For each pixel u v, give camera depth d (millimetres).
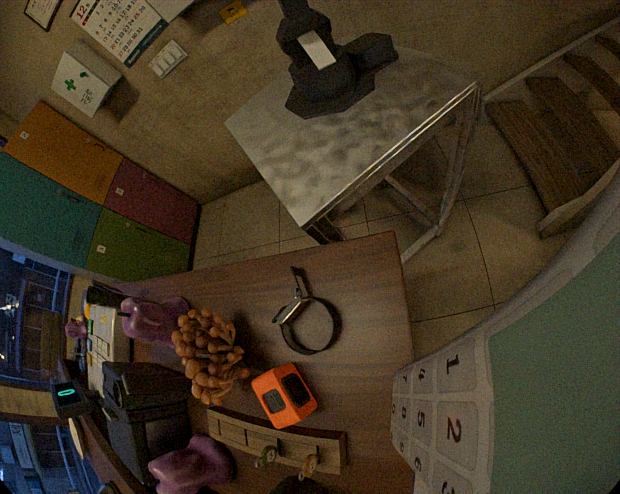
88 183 932
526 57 576
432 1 499
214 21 598
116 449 159
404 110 306
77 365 614
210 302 318
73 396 235
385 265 230
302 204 322
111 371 213
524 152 758
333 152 334
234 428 204
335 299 240
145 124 1036
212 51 737
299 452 166
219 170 1579
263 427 192
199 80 870
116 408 182
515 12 373
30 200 541
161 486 113
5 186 371
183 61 745
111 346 335
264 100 503
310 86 353
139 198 1327
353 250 251
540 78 614
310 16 239
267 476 178
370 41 341
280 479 172
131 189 1264
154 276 1352
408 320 200
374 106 335
